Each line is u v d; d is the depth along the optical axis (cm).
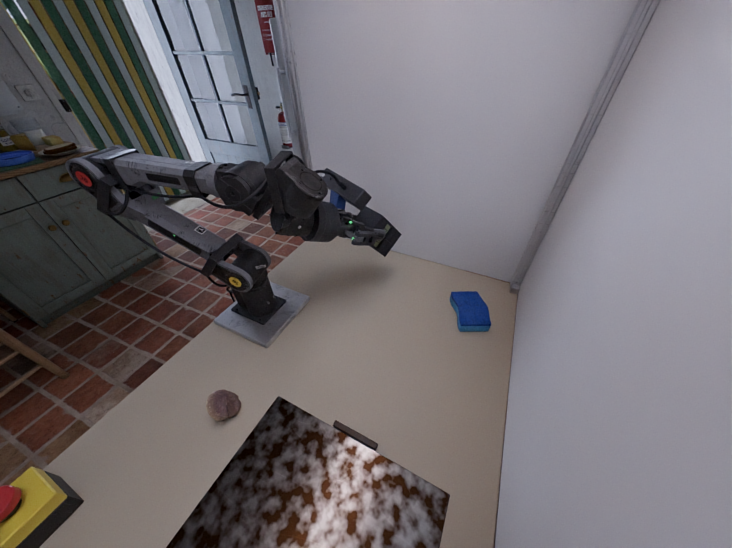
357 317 63.6
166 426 46.5
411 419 46.6
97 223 180.3
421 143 60.8
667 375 16.4
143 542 36.0
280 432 45.1
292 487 39.6
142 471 41.8
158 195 46.1
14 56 166.3
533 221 60.1
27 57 169.4
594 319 26.9
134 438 45.2
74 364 152.8
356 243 49.2
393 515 37.2
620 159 32.3
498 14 44.0
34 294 163.1
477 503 38.2
